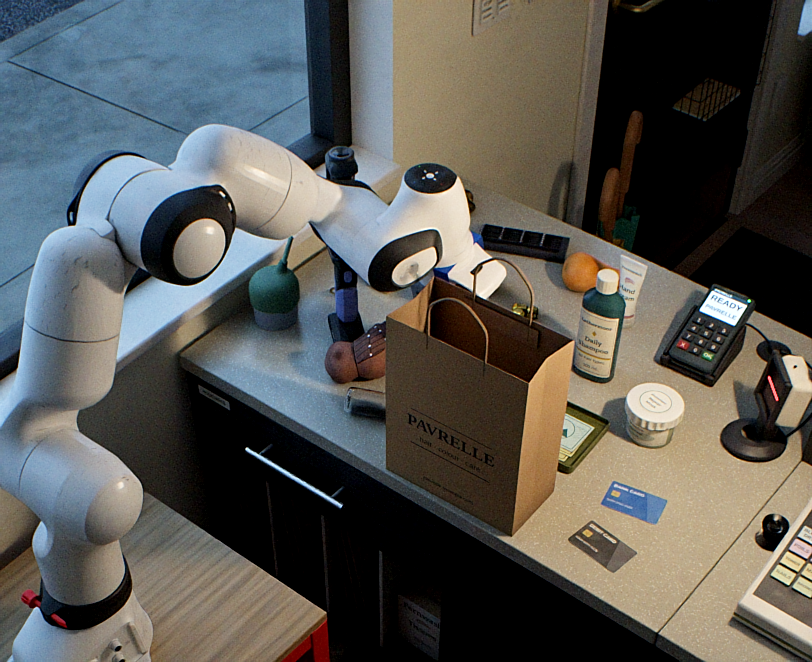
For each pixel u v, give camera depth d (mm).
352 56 2079
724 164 3498
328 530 2116
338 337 1959
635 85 2828
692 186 3394
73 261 1301
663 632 1638
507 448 1620
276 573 2326
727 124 3359
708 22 2670
